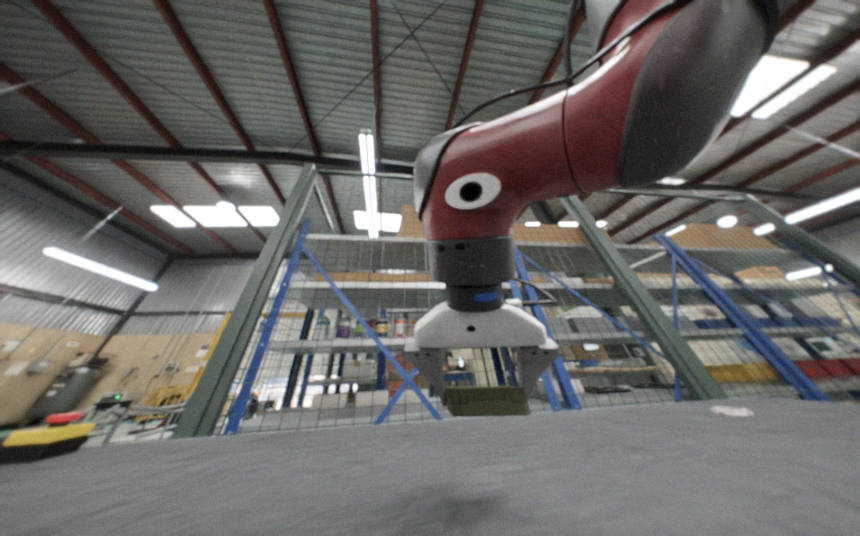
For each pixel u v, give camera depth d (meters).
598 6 0.157
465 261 0.197
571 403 0.844
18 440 0.417
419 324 0.241
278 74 3.830
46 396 5.071
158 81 3.779
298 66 3.720
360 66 3.690
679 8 0.111
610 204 7.256
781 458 0.291
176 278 7.878
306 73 3.799
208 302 7.482
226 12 3.168
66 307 5.709
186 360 6.361
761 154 5.899
